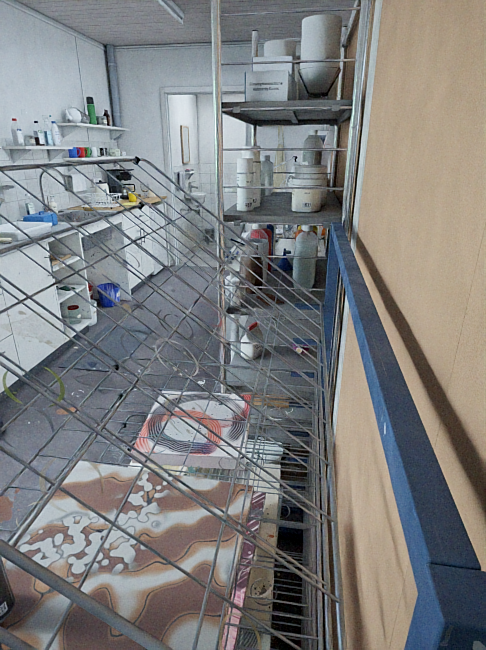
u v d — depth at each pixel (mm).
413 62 556
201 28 3977
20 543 726
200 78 4649
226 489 840
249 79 1140
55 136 3638
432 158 443
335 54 1245
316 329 1959
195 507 798
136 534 743
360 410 828
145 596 640
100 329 3601
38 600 634
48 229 2914
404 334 516
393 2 734
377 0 911
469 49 354
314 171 1390
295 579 1510
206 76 4632
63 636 588
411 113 550
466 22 365
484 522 276
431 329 411
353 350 989
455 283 354
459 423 327
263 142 4804
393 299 590
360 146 1133
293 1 3251
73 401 2576
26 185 3476
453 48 396
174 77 4686
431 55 471
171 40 4417
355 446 866
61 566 686
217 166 1188
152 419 1220
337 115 1587
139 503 808
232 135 6414
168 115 4894
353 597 777
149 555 704
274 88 1135
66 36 3913
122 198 4779
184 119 5765
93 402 2565
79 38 4129
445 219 389
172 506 801
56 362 3046
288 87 1144
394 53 696
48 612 618
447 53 413
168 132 4941
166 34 4185
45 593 644
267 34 4191
